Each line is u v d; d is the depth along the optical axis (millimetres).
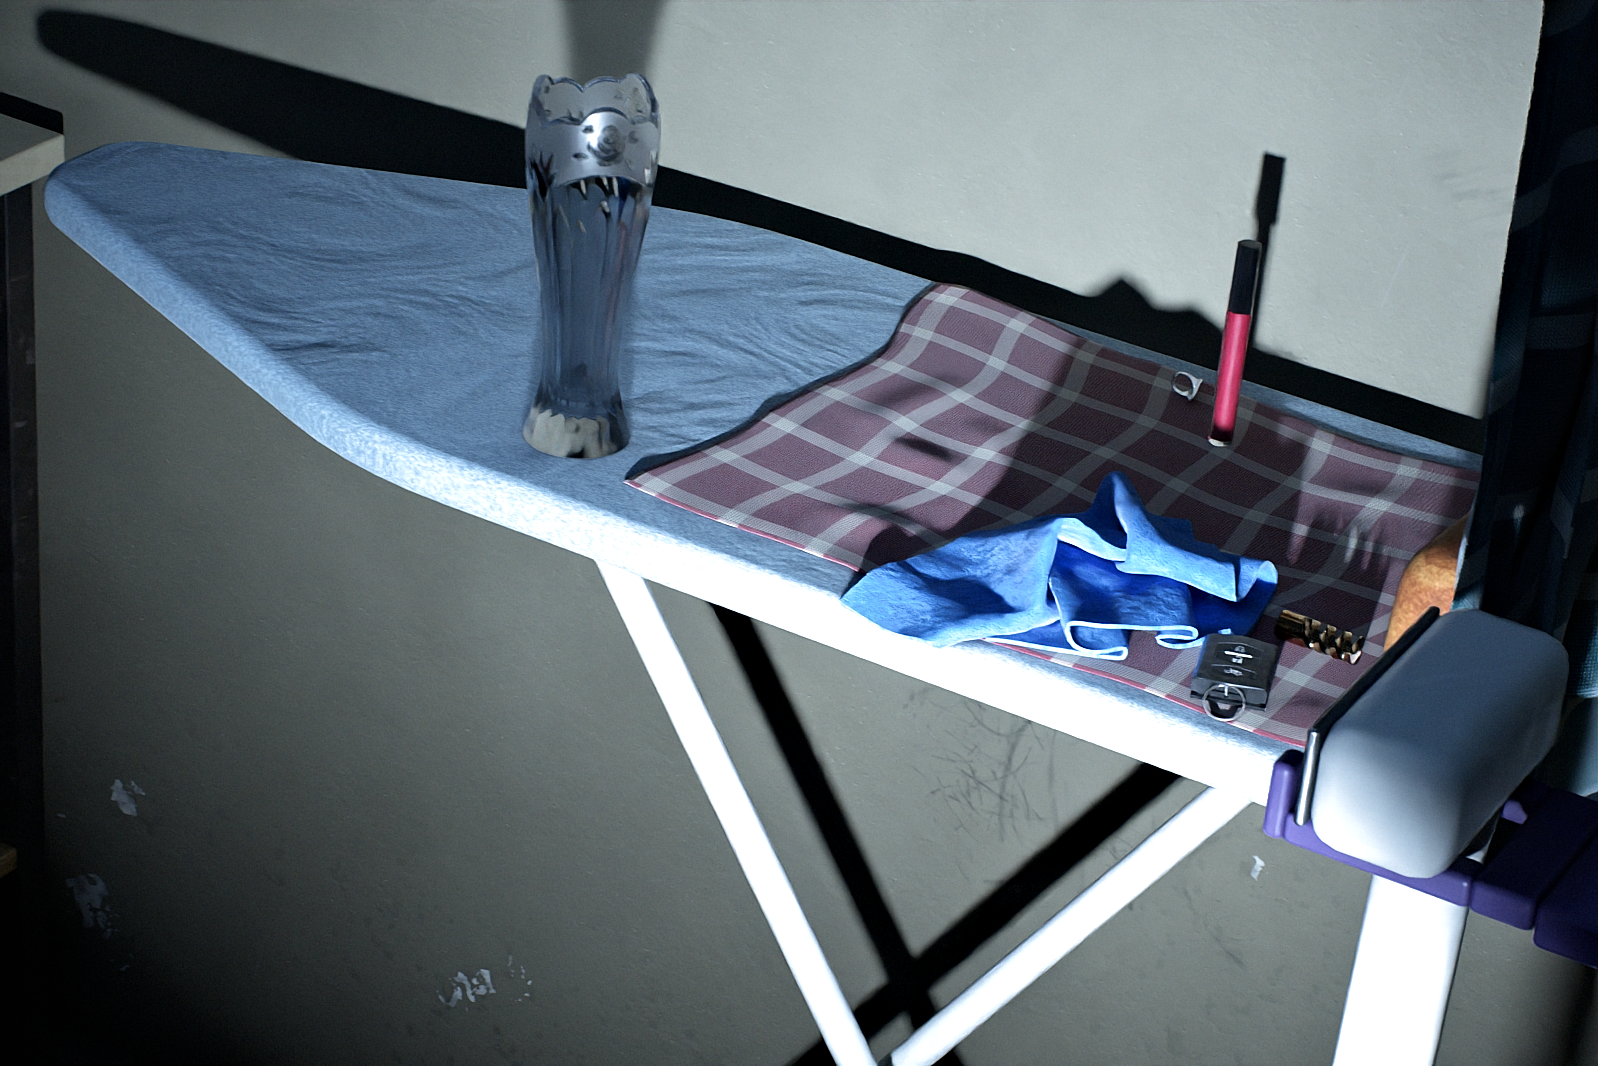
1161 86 2213
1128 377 2181
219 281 2202
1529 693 1217
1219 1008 2440
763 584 1950
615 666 2598
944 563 1964
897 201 2337
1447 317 2172
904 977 2568
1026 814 2462
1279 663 1908
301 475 2683
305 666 2752
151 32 2602
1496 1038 2339
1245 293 2073
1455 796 1172
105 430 2768
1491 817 1225
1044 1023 2519
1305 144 2178
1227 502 2057
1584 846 1221
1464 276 2157
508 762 2683
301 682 2760
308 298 2192
